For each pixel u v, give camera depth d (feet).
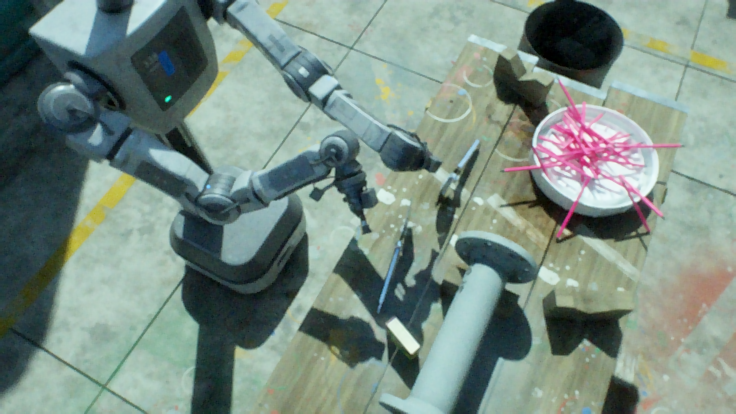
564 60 6.891
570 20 6.334
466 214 4.120
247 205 3.428
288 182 3.259
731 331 6.146
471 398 3.454
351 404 3.445
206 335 6.159
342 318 3.724
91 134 3.018
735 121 7.620
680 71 8.090
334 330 3.683
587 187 4.099
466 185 4.247
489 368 3.546
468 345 3.149
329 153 3.020
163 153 3.273
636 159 4.217
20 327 6.219
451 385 3.038
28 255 6.667
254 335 6.156
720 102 7.791
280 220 5.953
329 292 3.817
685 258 6.594
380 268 3.905
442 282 3.646
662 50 8.299
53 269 6.569
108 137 3.064
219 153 7.405
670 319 6.211
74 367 5.998
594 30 6.250
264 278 5.984
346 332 3.675
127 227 6.850
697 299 6.327
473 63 4.885
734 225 6.812
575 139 4.143
